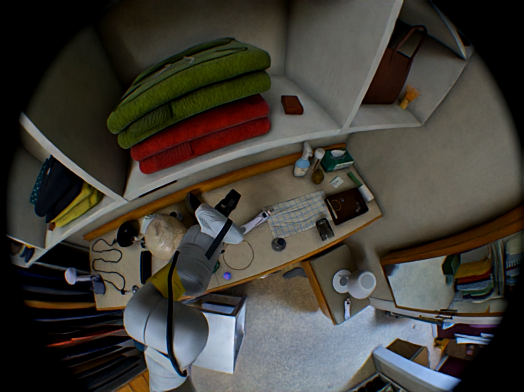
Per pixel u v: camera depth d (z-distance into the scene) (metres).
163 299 0.133
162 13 0.114
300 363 1.078
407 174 0.559
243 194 0.824
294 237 0.740
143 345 0.873
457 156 0.278
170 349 0.089
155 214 0.733
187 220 0.761
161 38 0.173
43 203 0.104
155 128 0.164
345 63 0.190
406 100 0.353
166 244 0.485
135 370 0.529
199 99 0.158
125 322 0.089
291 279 1.465
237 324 1.152
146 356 0.101
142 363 0.681
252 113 0.225
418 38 0.158
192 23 0.173
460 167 0.277
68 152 0.091
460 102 0.176
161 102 0.141
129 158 0.257
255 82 0.165
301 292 1.411
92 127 0.139
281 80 0.379
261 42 0.281
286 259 0.699
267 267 0.683
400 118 0.351
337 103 0.269
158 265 0.659
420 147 0.440
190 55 0.181
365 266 1.099
